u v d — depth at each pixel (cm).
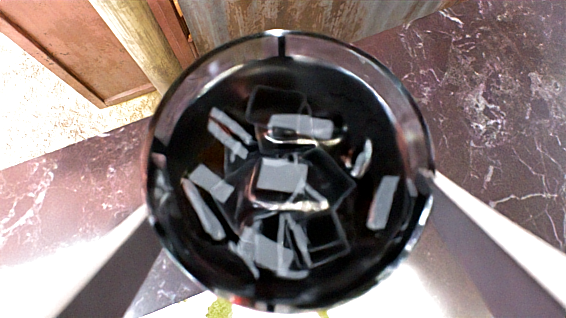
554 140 25.7
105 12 55.3
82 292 6.1
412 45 28.0
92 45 80.1
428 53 27.8
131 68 93.4
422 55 27.7
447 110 26.3
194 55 95.5
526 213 24.0
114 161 24.4
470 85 27.0
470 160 25.1
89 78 90.4
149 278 22.1
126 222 8.6
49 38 73.6
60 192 23.6
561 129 26.0
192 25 72.2
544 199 24.3
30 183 23.7
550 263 5.5
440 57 27.7
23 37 69.1
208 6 67.9
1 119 103.0
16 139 101.2
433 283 22.4
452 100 26.5
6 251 22.4
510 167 25.0
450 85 26.9
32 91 106.1
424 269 22.7
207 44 80.0
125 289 7.5
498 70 27.5
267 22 80.9
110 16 56.3
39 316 5.5
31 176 23.9
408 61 27.5
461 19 28.9
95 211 23.3
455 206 7.8
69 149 24.6
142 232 8.5
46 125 102.8
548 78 27.3
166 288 21.9
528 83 27.2
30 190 23.6
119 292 7.3
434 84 26.9
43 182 23.8
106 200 23.5
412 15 107.6
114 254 7.3
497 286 6.3
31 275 21.9
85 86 91.2
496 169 24.9
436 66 27.4
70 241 22.6
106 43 81.3
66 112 104.2
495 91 26.9
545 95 26.9
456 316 21.8
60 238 22.7
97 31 76.8
